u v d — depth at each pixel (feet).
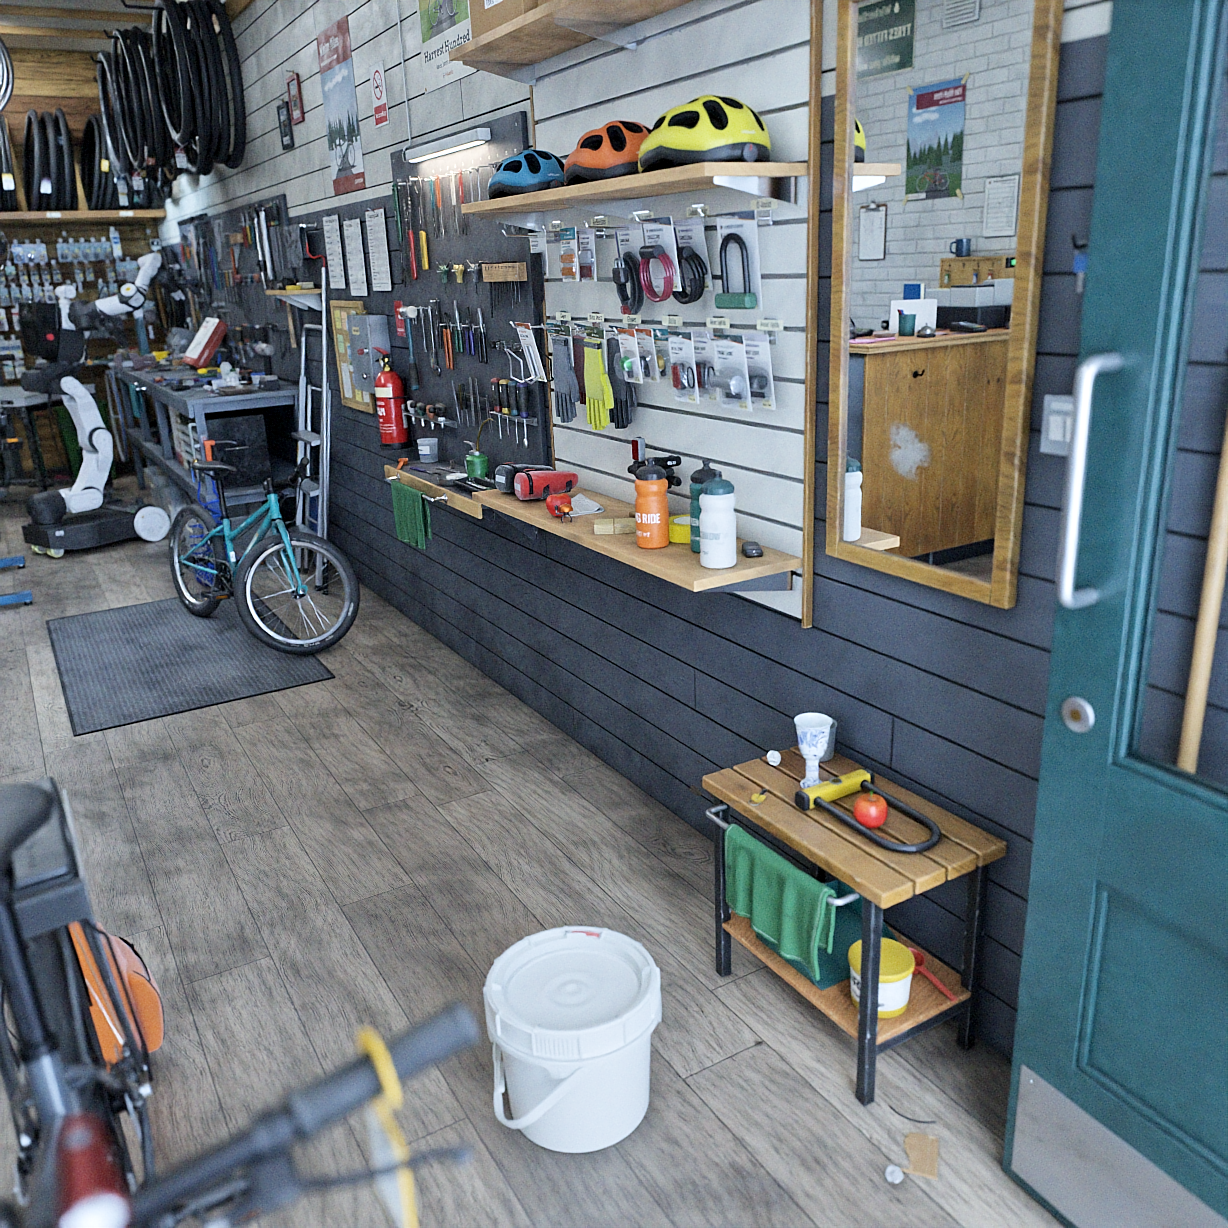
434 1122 6.314
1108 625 4.524
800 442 7.051
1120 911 4.799
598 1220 5.620
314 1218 5.709
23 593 16.868
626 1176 5.882
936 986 6.598
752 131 6.360
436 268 11.836
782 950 6.299
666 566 7.213
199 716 12.341
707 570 7.078
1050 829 5.021
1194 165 3.859
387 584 16.064
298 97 14.982
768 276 7.057
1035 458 5.545
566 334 8.843
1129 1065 4.919
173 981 7.693
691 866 8.848
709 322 7.641
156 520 20.766
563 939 6.556
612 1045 5.785
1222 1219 4.572
